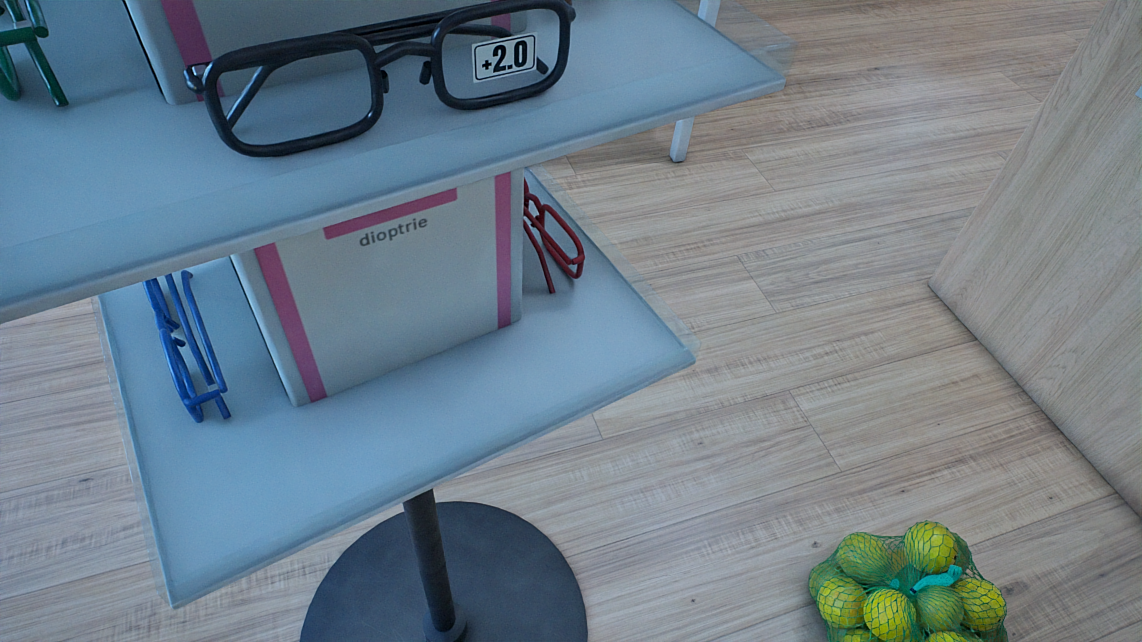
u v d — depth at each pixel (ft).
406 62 0.945
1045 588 3.693
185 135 0.806
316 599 3.365
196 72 0.706
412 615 3.330
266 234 0.715
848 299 5.016
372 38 0.786
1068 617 3.599
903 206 5.779
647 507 3.839
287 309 1.145
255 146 0.771
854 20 8.009
